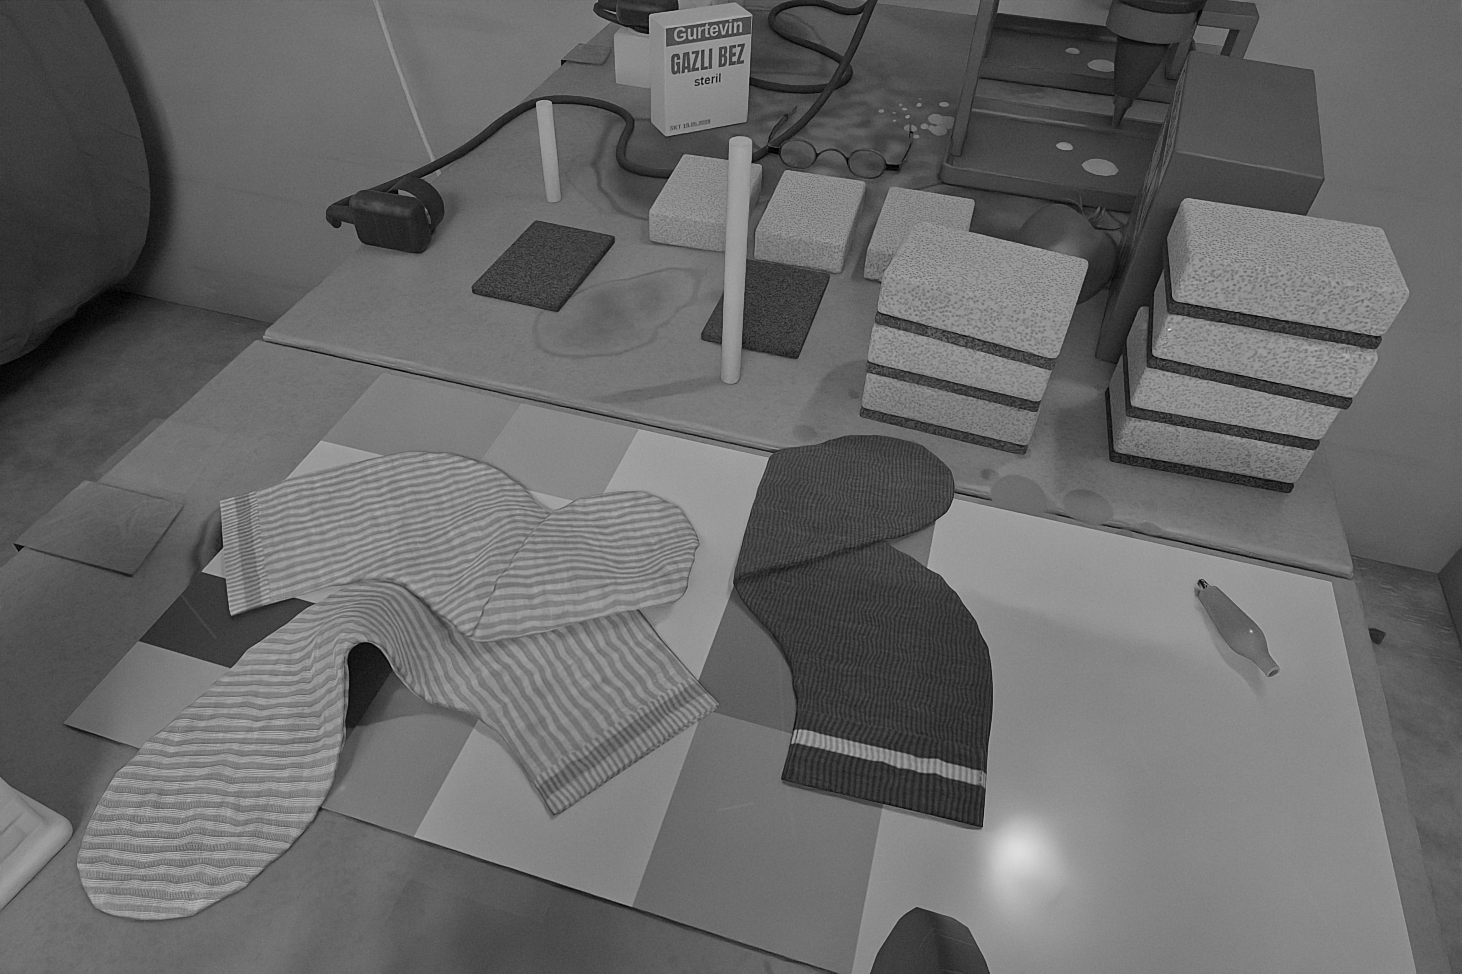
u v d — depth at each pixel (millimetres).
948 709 381
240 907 323
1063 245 557
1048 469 491
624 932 321
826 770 360
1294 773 368
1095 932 323
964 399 486
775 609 415
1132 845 345
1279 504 477
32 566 428
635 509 455
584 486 471
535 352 552
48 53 1296
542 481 473
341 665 347
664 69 722
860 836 345
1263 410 453
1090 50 914
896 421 510
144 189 1530
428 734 370
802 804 353
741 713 381
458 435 496
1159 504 475
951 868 337
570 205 677
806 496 461
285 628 400
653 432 501
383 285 598
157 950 313
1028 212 687
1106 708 387
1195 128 487
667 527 447
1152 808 356
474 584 404
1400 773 371
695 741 371
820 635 405
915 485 473
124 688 382
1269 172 459
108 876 326
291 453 485
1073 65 885
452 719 375
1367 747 379
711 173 666
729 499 467
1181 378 453
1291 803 359
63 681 385
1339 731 382
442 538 435
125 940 315
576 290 599
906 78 860
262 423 501
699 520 456
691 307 589
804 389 533
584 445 493
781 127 779
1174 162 473
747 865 336
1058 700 389
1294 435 458
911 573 432
